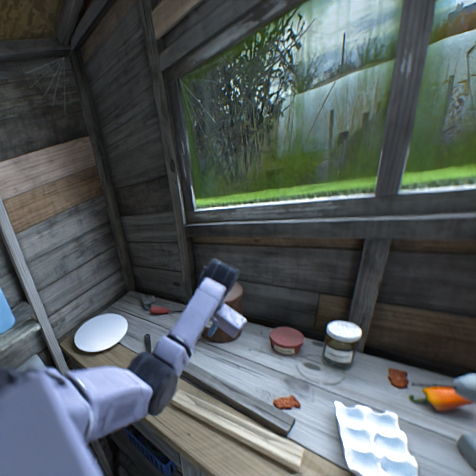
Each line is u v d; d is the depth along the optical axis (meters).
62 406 0.133
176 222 0.935
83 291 1.286
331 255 0.592
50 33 0.888
